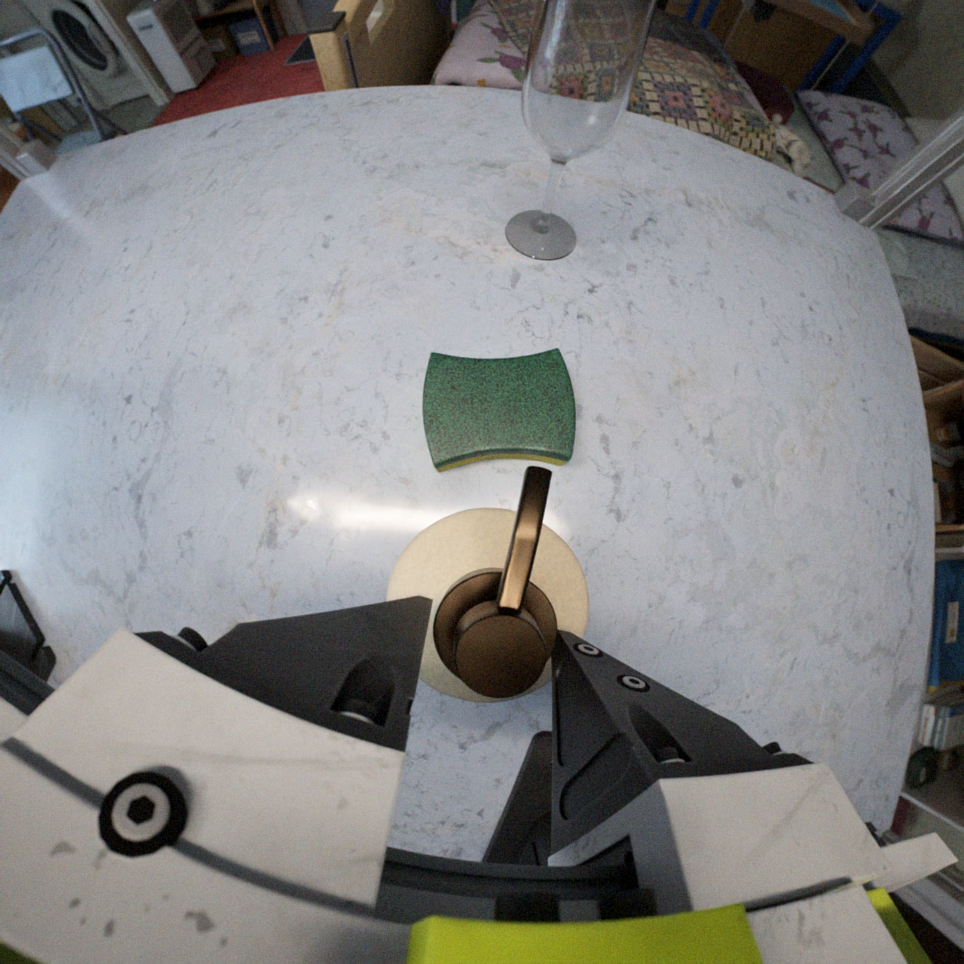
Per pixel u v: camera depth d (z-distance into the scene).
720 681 0.243
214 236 0.280
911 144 0.545
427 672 0.121
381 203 0.287
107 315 0.267
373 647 0.067
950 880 0.146
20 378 0.254
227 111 0.313
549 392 0.238
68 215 0.287
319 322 0.269
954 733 0.610
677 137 0.322
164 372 0.260
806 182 0.331
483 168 0.297
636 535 0.256
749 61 1.205
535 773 0.221
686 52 0.504
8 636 0.207
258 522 0.248
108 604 0.231
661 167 0.310
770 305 0.290
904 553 0.263
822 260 0.308
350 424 0.259
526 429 0.235
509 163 0.299
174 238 0.280
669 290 0.284
